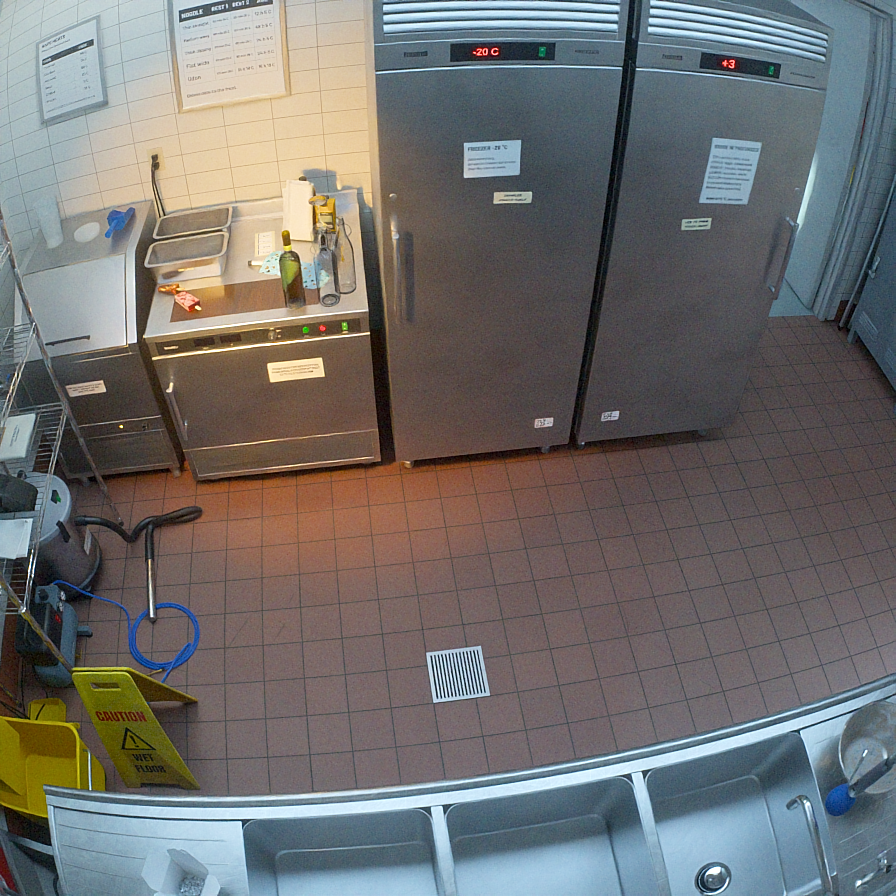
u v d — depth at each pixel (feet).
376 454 10.413
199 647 8.953
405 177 7.244
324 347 8.896
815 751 5.178
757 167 7.600
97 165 9.151
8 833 6.010
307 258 9.276
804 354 12.742
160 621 9.167
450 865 4.685
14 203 9.166
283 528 10.195
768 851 5.445
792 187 7.832
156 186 9.310
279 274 9.040
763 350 12.769
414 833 5.483
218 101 8.875
